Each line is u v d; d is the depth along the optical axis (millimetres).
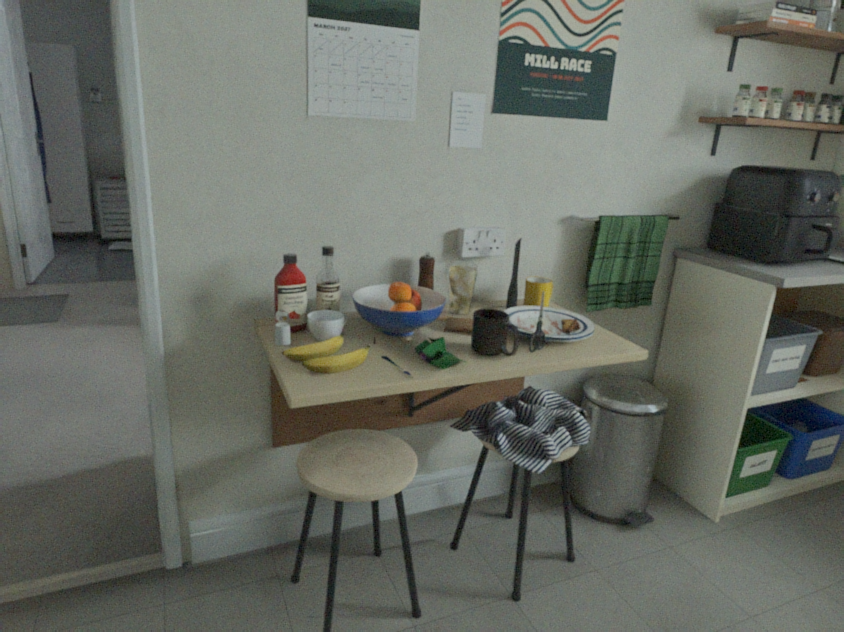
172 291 1503
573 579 1773
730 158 2133
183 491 1680
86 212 5541
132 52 1301
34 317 3605
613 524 2032
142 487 2079
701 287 2056
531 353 1480
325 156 1554
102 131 5686
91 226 5592
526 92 1728
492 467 2107
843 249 2262
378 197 1646
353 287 1698
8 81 4001
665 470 2271
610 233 1929
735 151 2133
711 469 2072
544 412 1688
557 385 2132
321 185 1573
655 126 1955
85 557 1746
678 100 1961
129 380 2873
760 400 1984
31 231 4332
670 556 1894
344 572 1747
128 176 1378
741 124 1944
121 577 1679
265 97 1452
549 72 1738
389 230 1689
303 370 1304
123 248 5363
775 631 1629
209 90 1398
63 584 1643
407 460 1527
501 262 1875
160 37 1327
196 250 1496
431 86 1611
